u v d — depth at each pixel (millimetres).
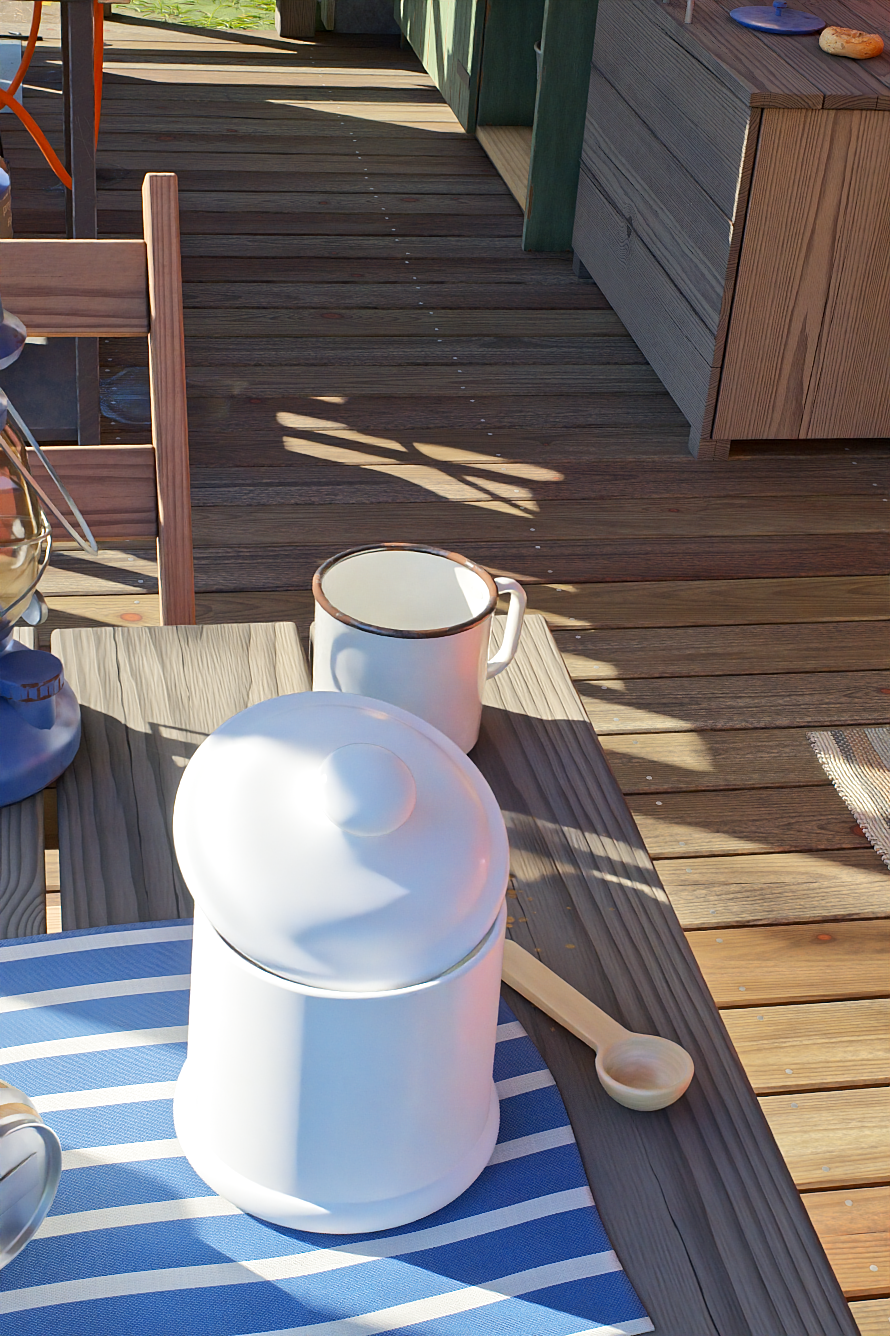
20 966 825
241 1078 694
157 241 1293
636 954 864
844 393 3045
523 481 2970
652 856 2204
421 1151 708
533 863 914
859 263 2935
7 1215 677
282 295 3529
